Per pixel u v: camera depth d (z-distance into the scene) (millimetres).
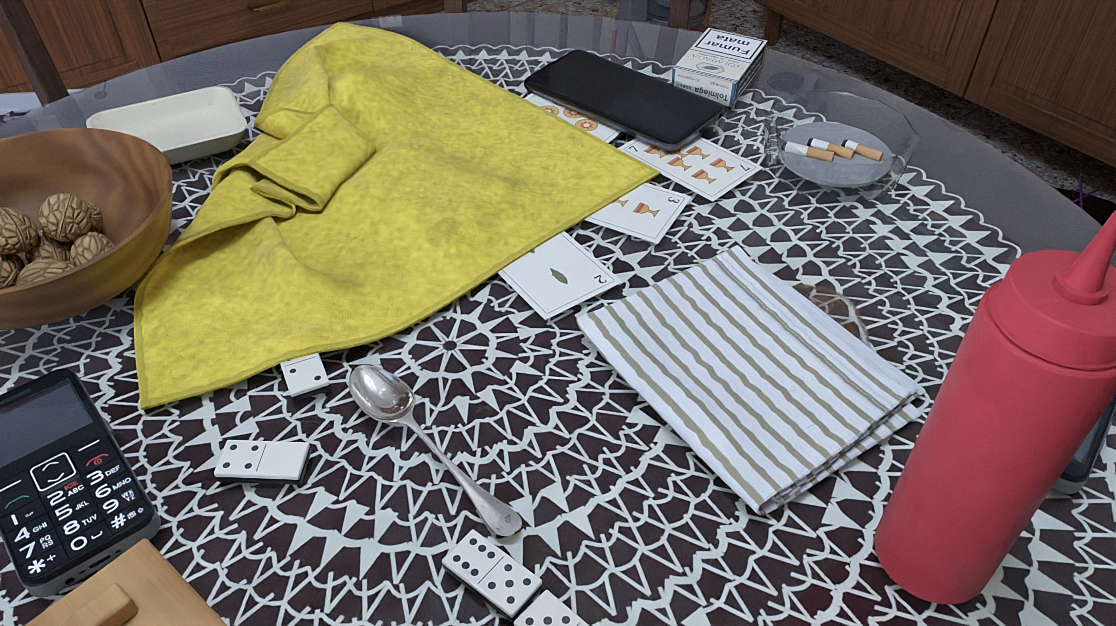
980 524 349
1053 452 315
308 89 696
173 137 673
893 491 397
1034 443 312
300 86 708
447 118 699
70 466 432
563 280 557
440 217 584
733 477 433
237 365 497
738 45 751
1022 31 1795
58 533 404
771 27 2371
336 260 568
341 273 558
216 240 584
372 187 609
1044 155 2010
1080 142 1788
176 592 343
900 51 2036
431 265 563
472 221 585
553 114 703
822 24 2182
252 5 2157
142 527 410
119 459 436
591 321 515
